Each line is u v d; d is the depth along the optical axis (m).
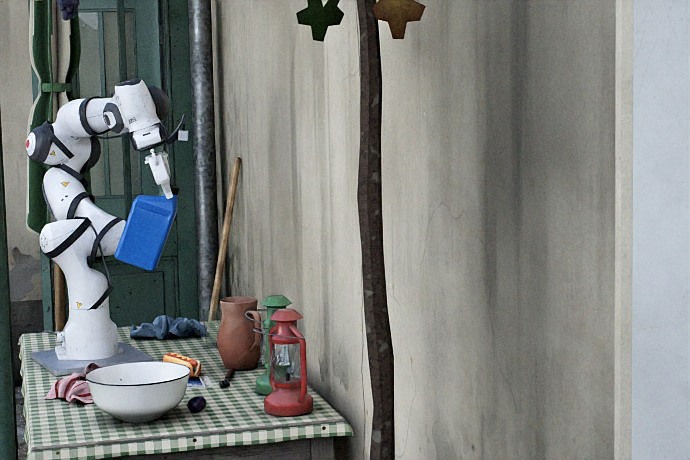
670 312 1.630
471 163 2.101
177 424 2.807
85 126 3.452
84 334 3.433
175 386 2.800
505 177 1.958
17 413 5.916
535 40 1.825
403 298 2.504
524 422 1.935
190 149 4.893
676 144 1.608
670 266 1.624
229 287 4.499
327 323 3.121
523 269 1.910
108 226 3.439
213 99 4.434
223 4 4.337
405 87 2.424
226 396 3.057
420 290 2.397
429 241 2.331
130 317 4.856
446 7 2.181
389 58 2.515
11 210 6.366
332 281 3.052
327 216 3.068
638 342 1.622
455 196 2.184
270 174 3.706
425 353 2.386
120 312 4.837
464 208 2.144
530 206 1.872
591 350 1.698
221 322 3.350
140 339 3.795
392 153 2.527
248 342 3.315
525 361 1.920
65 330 3.448
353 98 2.788
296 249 3.419
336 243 2.996
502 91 1.953
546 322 1.837
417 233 2.397
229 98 4.313
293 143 3.390
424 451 2.422
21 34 6.292
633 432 1.634
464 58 2.108
